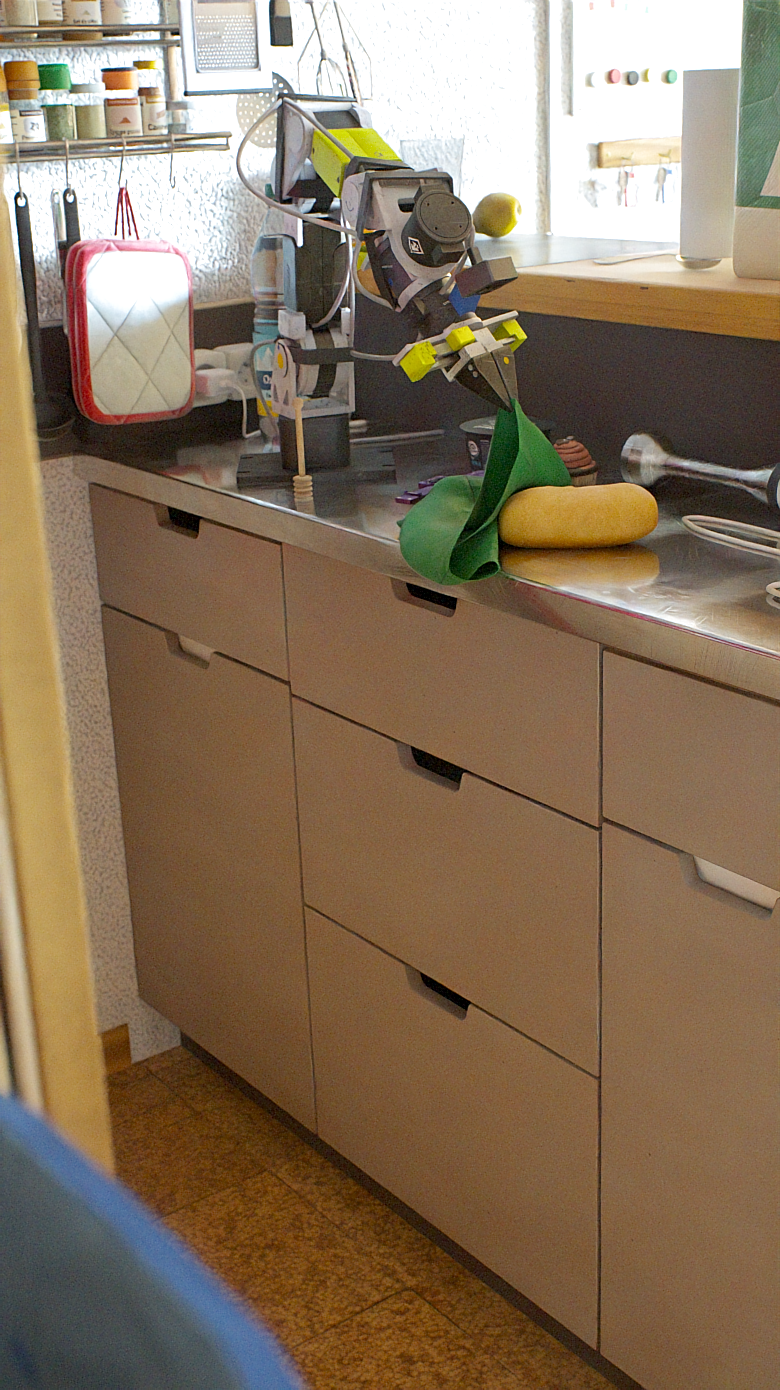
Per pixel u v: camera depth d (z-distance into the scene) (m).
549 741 1.575
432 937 1.808
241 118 2.049
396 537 1.683
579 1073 1.657
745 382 1.754
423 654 1.702
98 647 2.282
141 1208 0.348
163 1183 2.212
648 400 1.870
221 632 2.019
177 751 2.182
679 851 1.477
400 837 1.813
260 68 1.995
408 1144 1.948
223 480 1.959
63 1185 0.359
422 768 1.779
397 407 2.236
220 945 2.212
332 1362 1.890
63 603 2.234
